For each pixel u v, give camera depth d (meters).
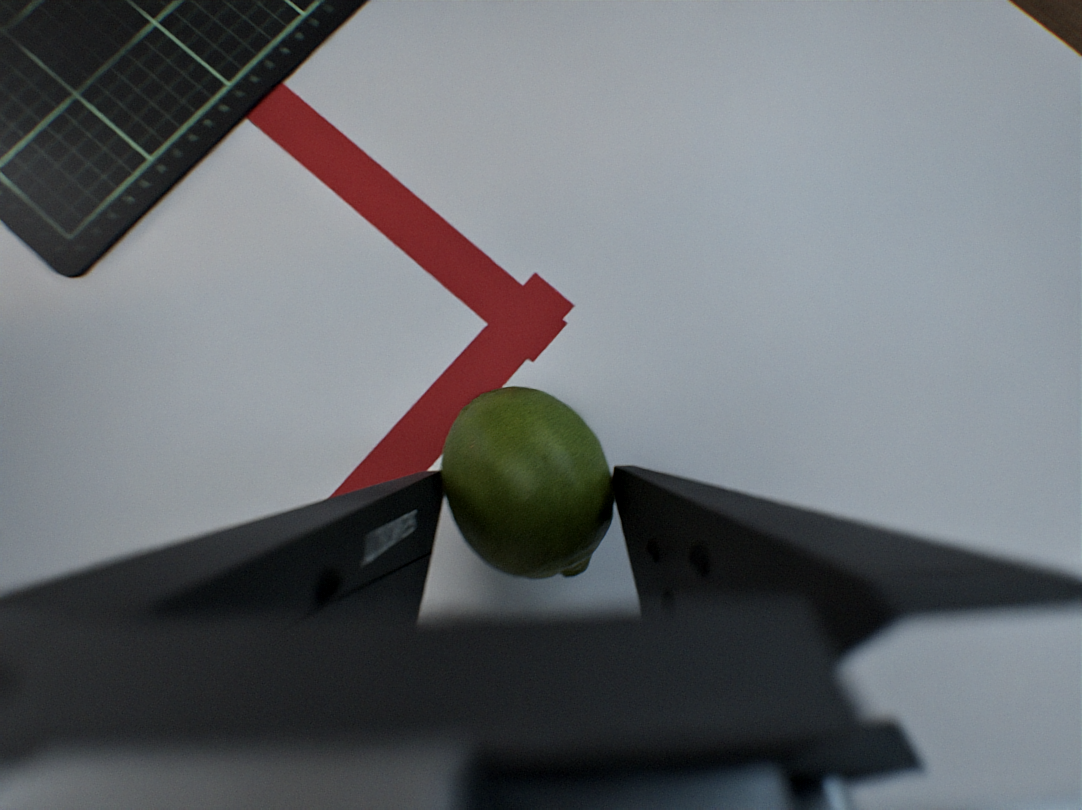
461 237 0.164
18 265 0.158
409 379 0.158
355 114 0.169
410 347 0.160
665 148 0.171
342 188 0.165
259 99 0.166
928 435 0.162
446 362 0.159
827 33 0.179
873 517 0.158
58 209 0.158
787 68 0.176
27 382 0.154
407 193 0.165
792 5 0.180
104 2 0.168
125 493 0.151
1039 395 0.165
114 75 0.165
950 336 0.166
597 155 0.170
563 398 0.159
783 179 0.171
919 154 0.174
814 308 0.166
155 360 0.156
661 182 0.169
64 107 0.163
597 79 0.173
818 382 0.163
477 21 0.174
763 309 0.165
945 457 0.161
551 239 0.166
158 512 0.151
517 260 0.164
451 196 0.166
